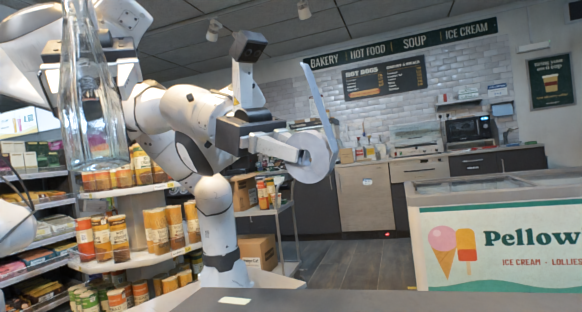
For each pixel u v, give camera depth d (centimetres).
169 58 428.8
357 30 410.5
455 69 405.5
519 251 157.6
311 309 48.3
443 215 167.3
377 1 333.6
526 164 329.3
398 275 273.5
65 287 268.4
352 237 392.9
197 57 438.5
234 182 252.3
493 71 392.8
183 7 296.3
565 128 374.8
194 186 102.3
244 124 45.4
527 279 157.3
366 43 438.0
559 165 378.8
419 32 416.7
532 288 156.8
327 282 277.2
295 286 101.3
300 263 276.0
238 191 253.4
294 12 335.4
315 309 48.1
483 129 362.3
